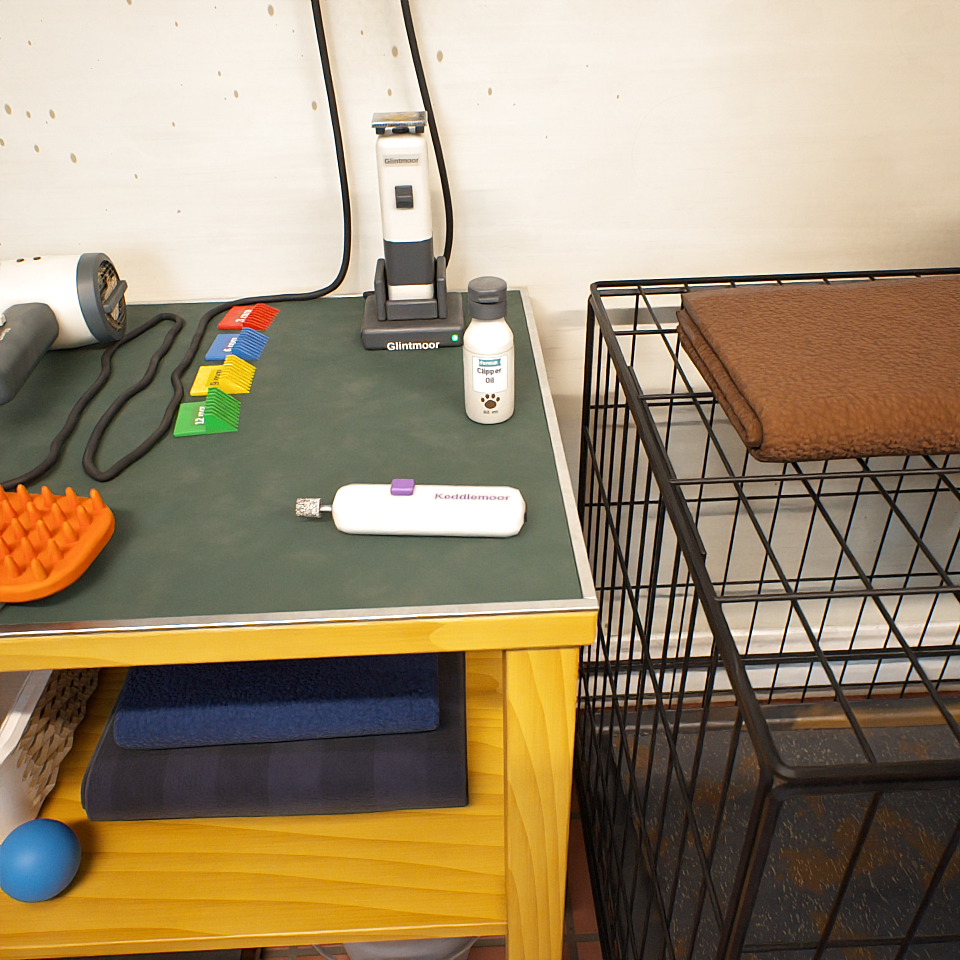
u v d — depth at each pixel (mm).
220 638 497
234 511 579
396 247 739
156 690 758
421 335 761
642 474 1040
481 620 498
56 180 827
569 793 602
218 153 819
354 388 715
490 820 778
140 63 774
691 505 1069
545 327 930
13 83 779
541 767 584
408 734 775
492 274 895
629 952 942
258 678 765
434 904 716
